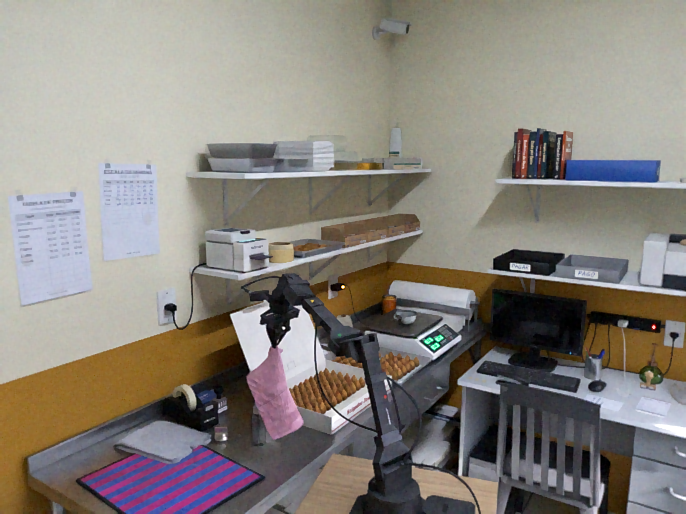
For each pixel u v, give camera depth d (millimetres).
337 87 2652
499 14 2715
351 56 2729
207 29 1939
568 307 2560
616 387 2419
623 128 2492
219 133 2036
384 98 3048
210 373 2118
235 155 1855
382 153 3090
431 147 3008
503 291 2719
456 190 2965
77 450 1634
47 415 1581
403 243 3185
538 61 2648
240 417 1862
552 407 2073
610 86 2497
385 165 2629
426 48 2943
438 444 2737
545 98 2655
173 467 1550
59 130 1530
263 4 2166
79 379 1655
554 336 2614
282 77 2304
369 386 1304
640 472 2162
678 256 2158
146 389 1869
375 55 2922
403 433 2845
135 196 1757
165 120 1826
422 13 2928
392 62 3062
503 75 2746
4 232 1434
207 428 1777
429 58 2942
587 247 2647
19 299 1483
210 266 1953
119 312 1750
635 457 2165
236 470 1536
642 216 2501
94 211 1643
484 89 2807
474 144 2876
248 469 1542
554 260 2728
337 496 1401
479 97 2827
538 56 2645
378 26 2919
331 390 1979
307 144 2110
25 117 1450
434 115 2972
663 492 2127
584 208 2629
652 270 2214
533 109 2692
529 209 2770
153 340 1873
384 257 3232
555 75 2616
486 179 2867
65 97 1535
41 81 1475
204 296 2052
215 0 1957
